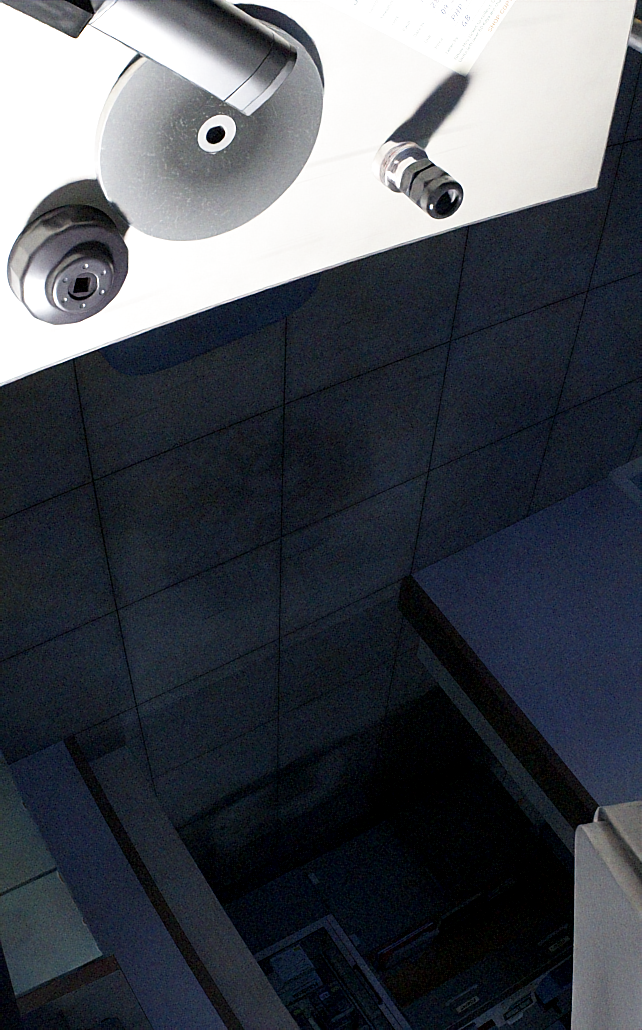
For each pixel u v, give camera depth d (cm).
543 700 252.7
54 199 56.6
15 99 50.5
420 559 273.6
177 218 61.5
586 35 69.7
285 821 351.1
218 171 60.7
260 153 61.4
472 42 64.8
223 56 42.7
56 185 56.0
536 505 290.0
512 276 212.3
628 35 72.0
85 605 208.9
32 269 56.3
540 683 256.0
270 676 272.4
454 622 267.0
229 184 61.8
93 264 57.3
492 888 381.2
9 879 149.7
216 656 250.6
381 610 281.2
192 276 66.6
